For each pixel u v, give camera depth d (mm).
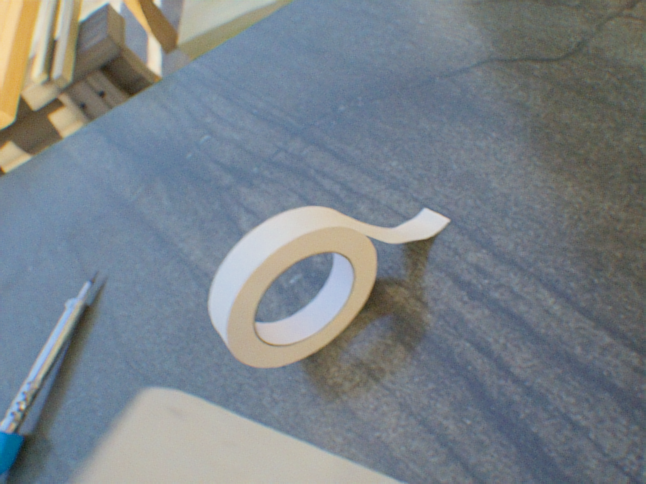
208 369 349
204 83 498
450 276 301
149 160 483
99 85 857
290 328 305
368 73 403
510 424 253
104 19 818
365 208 349
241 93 465
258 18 1035
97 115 890
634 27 317
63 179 537
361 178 361
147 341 385
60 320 418
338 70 420
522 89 334
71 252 476
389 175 352
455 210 318
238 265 252
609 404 238
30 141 948
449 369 278
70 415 387
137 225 449
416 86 375
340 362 308
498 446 251
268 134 425
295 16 479
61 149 566
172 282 400
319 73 429
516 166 312
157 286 405
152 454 60
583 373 249
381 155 362
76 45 823
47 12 906
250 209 397
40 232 513
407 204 335
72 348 418
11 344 456
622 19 323
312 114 412
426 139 351
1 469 378
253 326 268
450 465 257
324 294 313
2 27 924
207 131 463
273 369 326
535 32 349
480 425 259
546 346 261
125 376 380
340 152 381
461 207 317
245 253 252
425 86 372
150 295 405
